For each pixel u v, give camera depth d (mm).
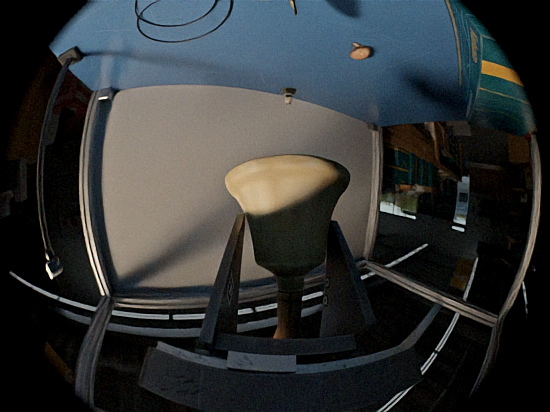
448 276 4447
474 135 1429
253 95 518
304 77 416
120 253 416
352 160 721
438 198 2183
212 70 370
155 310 3445
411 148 1001
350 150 710
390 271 684
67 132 1579
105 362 1189
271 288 610
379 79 343
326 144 655
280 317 101
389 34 165
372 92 429
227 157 522
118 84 297
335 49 266
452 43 87
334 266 97
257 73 405
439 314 2427
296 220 94
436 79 228
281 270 98
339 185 102
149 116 402
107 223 389
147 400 929
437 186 2199
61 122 568
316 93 515
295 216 94
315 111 616
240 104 508
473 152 2145
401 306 3717
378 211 789
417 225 6903
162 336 1990
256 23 203
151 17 118
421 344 2149
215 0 126
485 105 99
